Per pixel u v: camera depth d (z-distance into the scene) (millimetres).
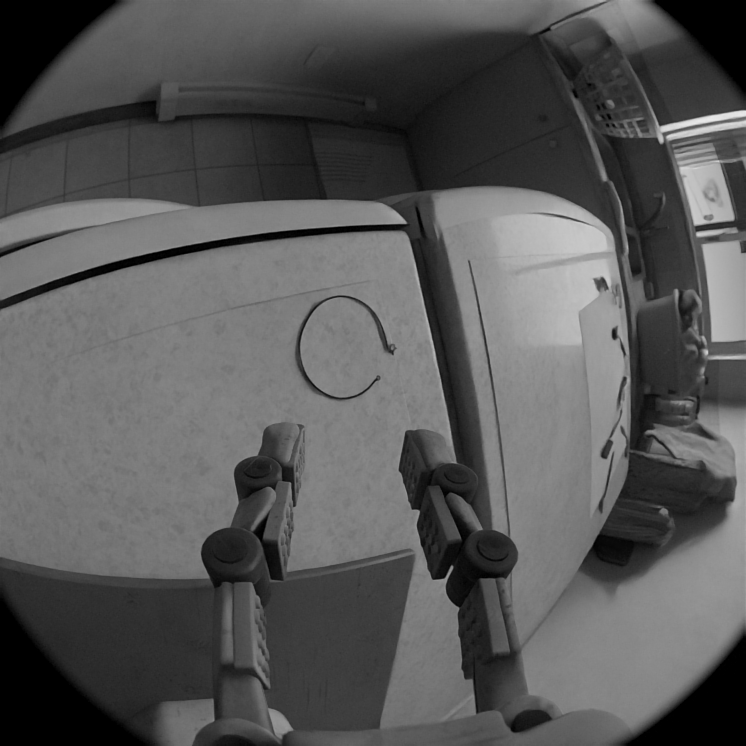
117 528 120
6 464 83
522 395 326
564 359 397
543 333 358
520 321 324
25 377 94
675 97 754
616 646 384
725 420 897
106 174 717
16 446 88
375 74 982
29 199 542
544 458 365
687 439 740
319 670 175
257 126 1038
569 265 421
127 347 130
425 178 1539
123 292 129
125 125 721
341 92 1057
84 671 75
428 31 747
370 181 1363
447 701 291
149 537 131
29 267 93
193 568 143
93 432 118
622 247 874
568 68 883
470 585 59
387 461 227
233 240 322
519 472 328
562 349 393
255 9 502
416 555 245
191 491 148
